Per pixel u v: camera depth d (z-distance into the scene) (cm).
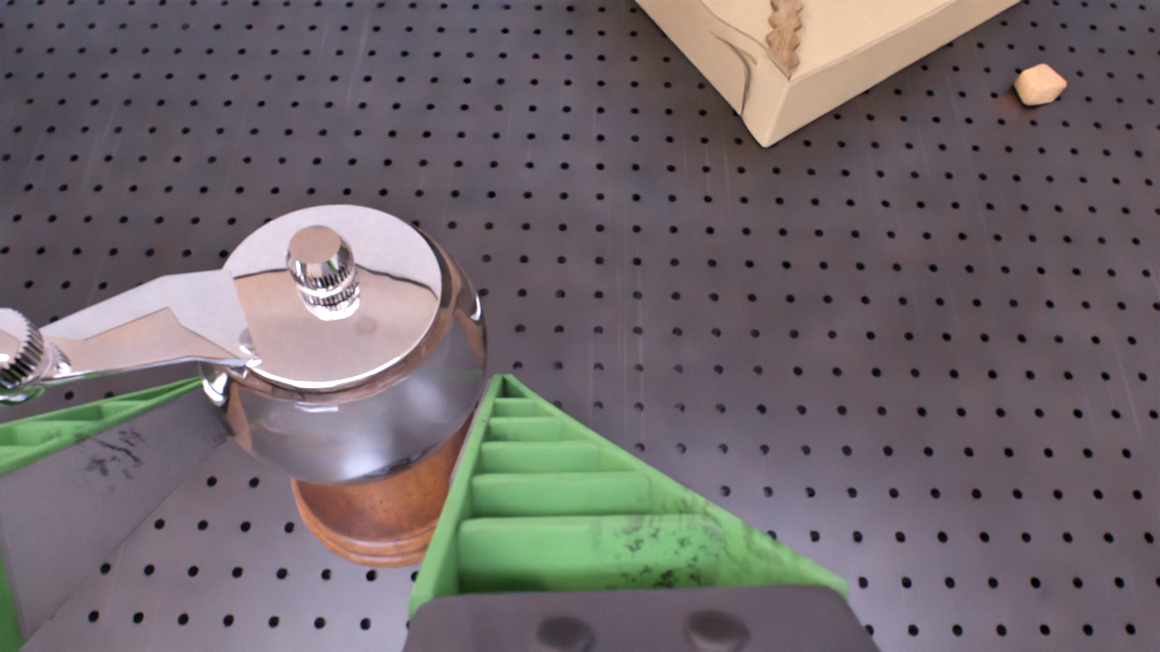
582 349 41.2
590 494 8.1
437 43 50.0
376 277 11.7
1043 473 38.9
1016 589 36.4
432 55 49.6
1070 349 41.8
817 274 43.4
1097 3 53.0
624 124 47.5
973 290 43.2
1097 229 45.1
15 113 47.1
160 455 11.4
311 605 35.5
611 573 6.8
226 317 10.8
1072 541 37.4
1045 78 47.4
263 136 46.6
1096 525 37.8
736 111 48.3
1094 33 51.8
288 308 11.1
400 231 12.5
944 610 36.0
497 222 44.4
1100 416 40.2
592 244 43.9
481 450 9.2
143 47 49.5
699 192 45.5
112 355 9.8
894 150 47.2
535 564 6.8
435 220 44.4
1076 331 42.3
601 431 39.3
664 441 39.2
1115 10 52.8
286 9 51.1
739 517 37.6
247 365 10.7
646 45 50.3
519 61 49.5
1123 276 43.8
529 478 8.0
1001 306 42.8
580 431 10.0
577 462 9.4
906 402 40.3
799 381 40.7
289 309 11.1
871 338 42.5
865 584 36.7
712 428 39.5
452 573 6.3
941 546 37.2
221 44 49.7
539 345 41.2
